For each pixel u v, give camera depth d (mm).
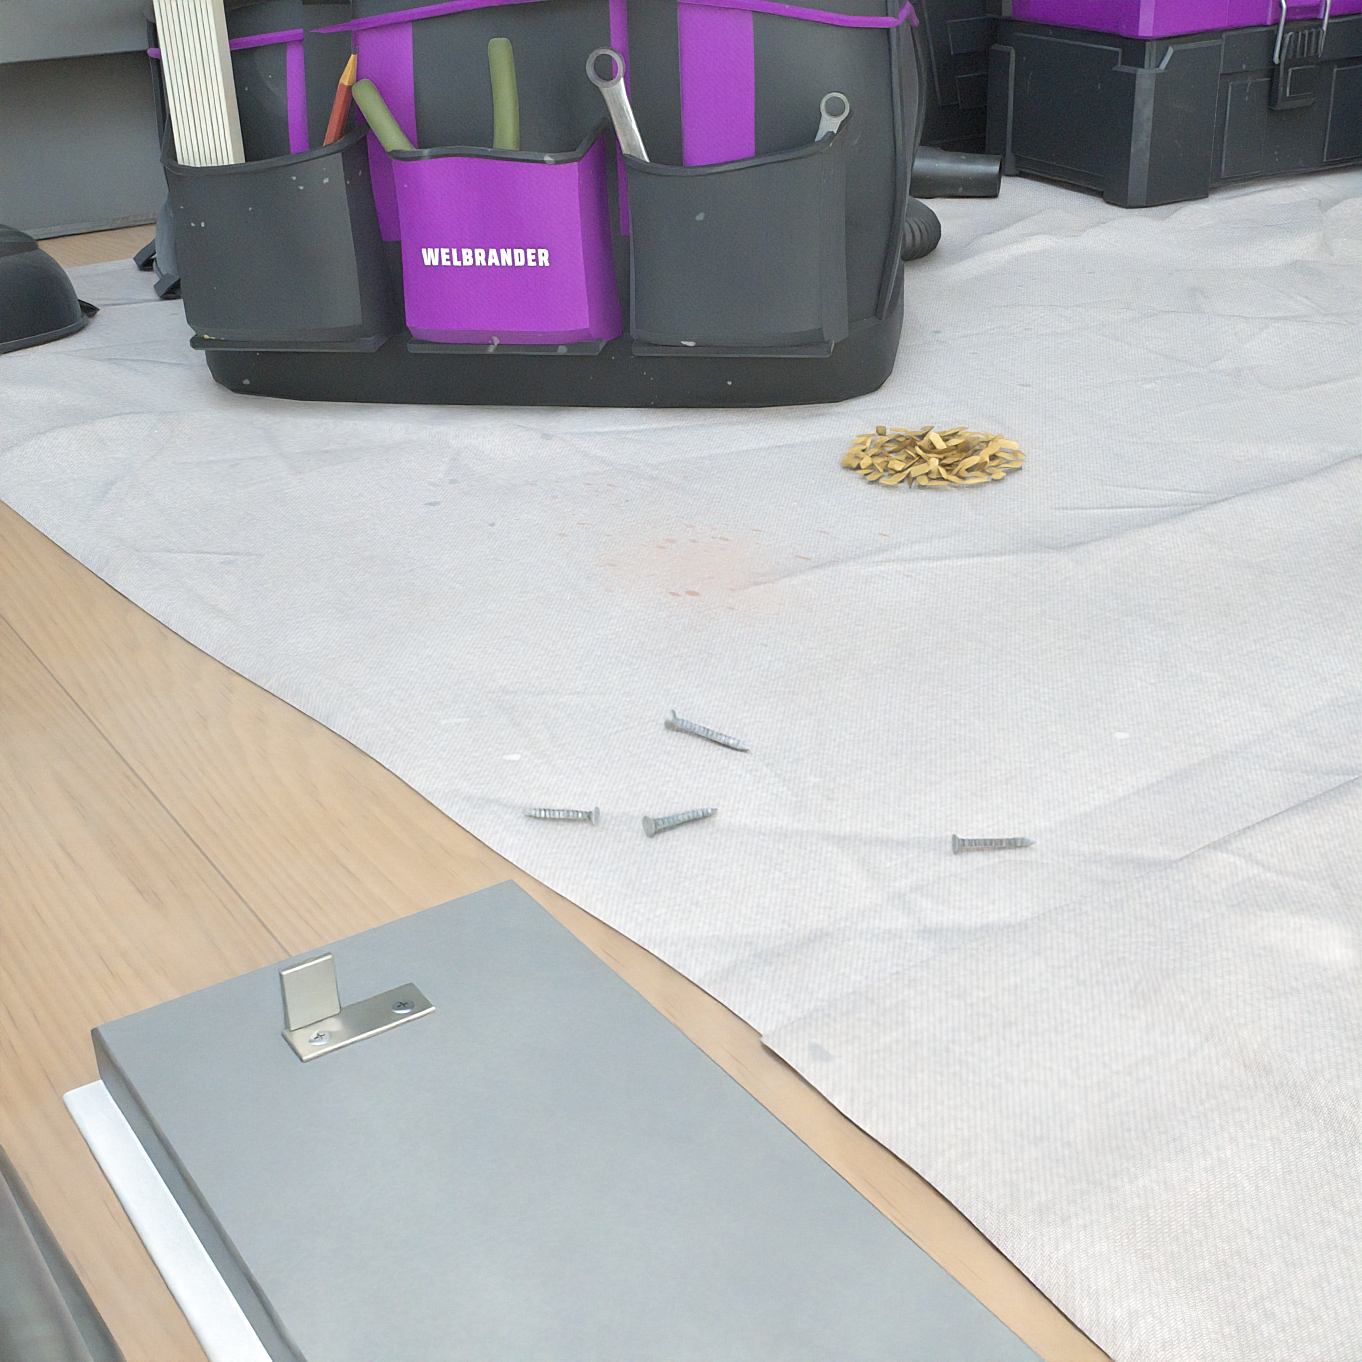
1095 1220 488
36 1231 497
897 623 851
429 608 883
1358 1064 535
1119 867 658
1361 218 1480
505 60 1028
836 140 1042
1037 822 687
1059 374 1181
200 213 1083
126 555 942
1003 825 686
